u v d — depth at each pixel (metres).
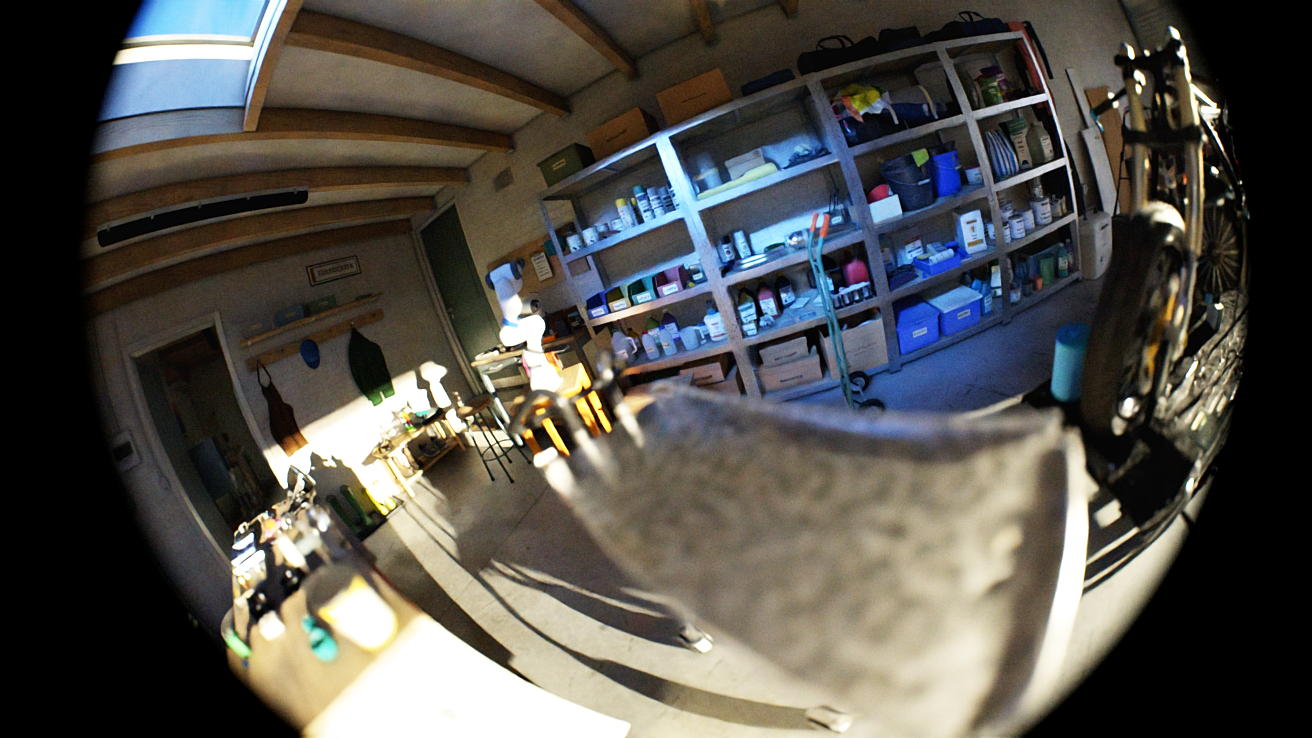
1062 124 1.183
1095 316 0.279
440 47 1.151
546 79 1.939
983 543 0.130
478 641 0.662
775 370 1.925
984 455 0.213
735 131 2.064
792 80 1.502
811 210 2.041
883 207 1.527
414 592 0.899
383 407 2.264
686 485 0.411
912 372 1.568
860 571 0.184
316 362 1.738
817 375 1.855
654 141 1.776
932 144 1.689
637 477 0.463
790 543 0.254
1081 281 1.075
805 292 2.162
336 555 0.338
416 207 2.677
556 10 1.156
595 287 2.585
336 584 0.171
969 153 1.603
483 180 2.686
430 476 2.264
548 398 0.625
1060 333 0.507
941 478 0.228
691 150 2.170
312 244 1.920
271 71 0.469
